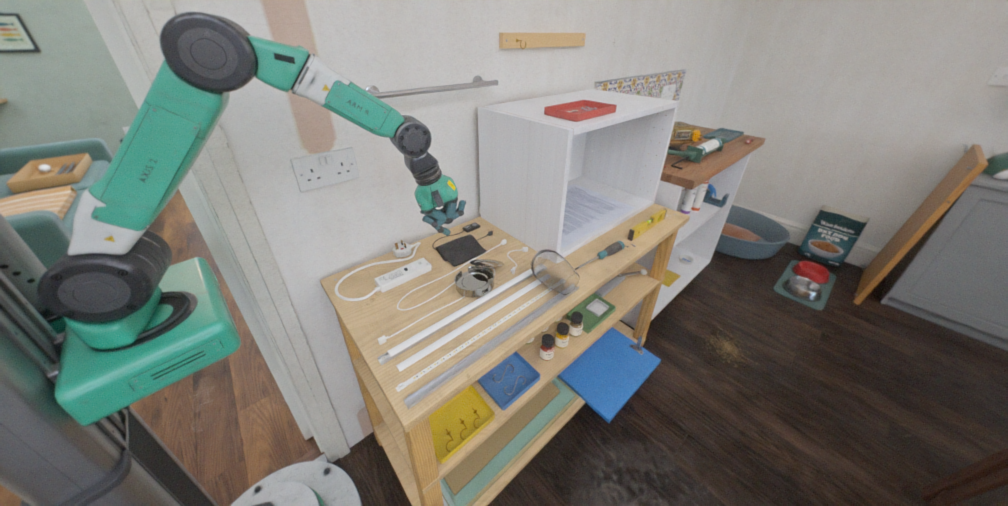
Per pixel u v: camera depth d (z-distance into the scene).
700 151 1.394
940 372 1.564
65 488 0.509
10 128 3.135
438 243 1.082
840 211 2.232
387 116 0.595
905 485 1.172
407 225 1.073
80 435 0.508
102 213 0.461
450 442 0.830
